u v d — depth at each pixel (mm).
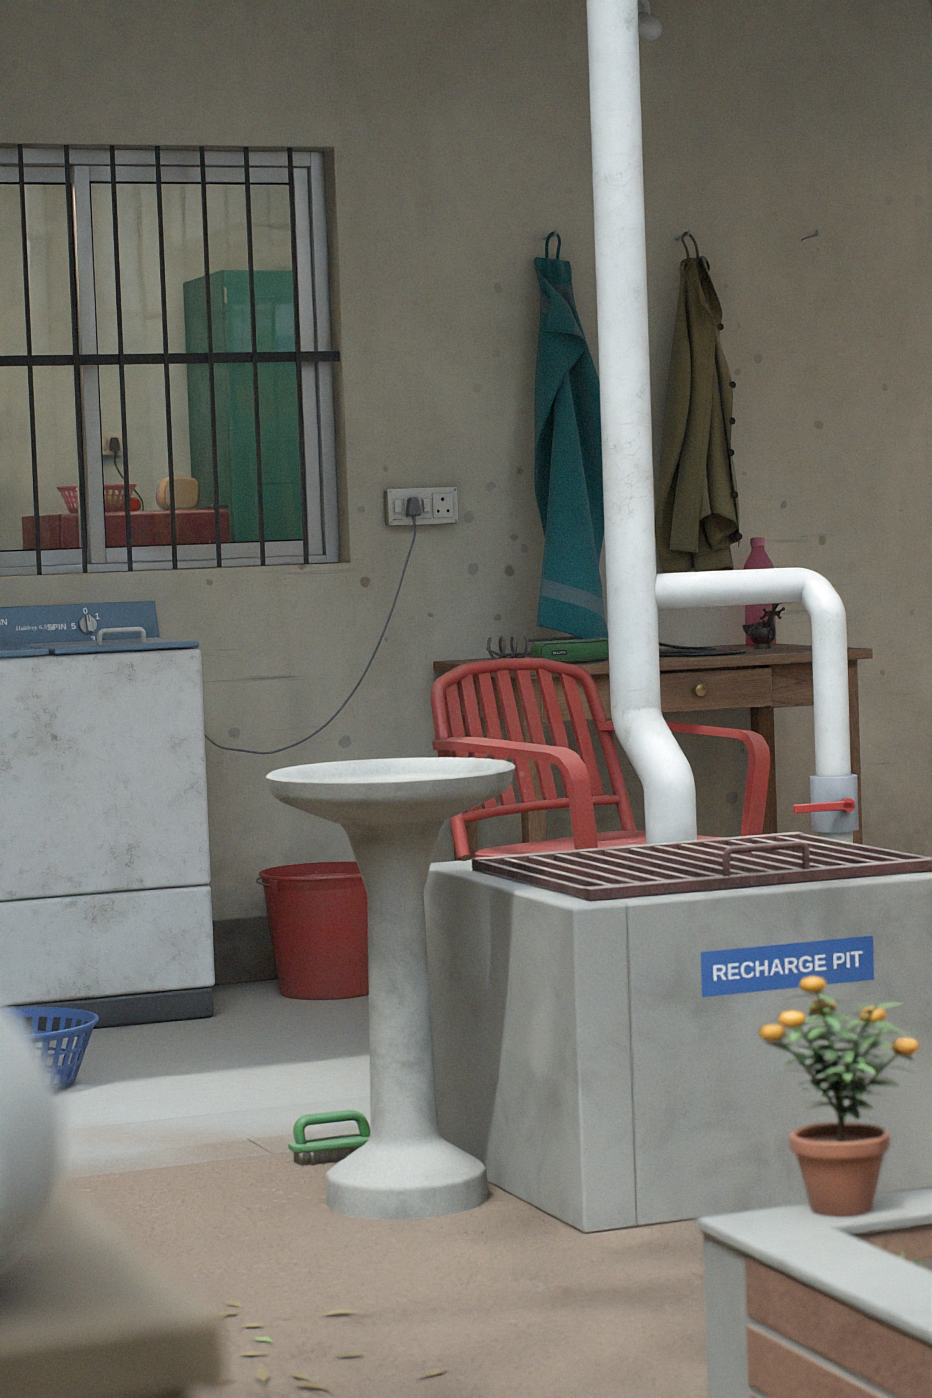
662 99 7382
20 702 6387
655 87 7374
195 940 6551
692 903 4510
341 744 7143
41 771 6410
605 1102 4470
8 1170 1006
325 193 7154
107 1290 1046
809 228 7546
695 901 4512
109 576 6917
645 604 5257
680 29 7392
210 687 7017
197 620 6999
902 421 7666
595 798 6162
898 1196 3302
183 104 6936
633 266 5222
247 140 6996
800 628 7583
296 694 7096
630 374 5228
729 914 4534
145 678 6486
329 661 7123
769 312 7514
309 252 7161
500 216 7237
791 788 7592
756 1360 3125
